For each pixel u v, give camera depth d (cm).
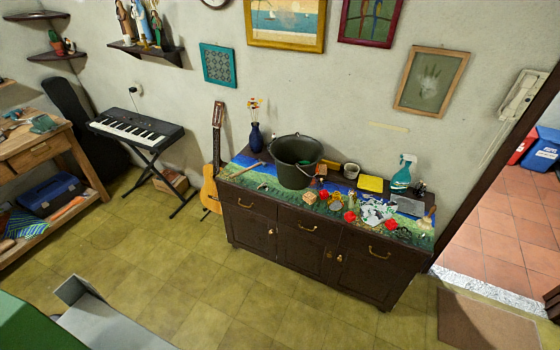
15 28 205.2
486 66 119.0
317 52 143.8
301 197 162.2
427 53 124.7
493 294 200.7
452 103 133.3
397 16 120.1
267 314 187.8
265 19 146.2
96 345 34.4
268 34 150.5
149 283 203.3
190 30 171.8
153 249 225.3
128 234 236.2
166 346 34.4
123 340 34.9
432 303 195.1
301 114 173.9
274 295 197.8
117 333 35.5
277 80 166.7
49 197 224.2
